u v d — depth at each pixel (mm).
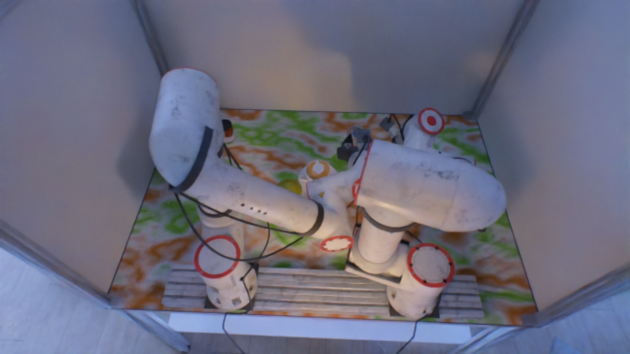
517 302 1091
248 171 1385
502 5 1168
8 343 1714
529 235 1134
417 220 573
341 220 829
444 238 1217
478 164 1404
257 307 1048
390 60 1354
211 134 623
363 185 561
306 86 1471
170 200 1308
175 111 616
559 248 990
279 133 1502
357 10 1202
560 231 988
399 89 1464
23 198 784
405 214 569
